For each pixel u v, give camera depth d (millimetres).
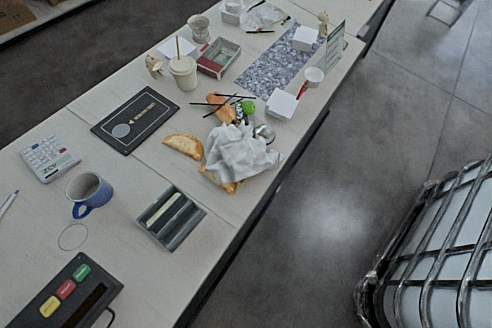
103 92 978
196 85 1062
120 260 727
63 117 903
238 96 1041
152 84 1034
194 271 746
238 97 1043
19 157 814
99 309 638
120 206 795
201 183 874
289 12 1421
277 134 1022
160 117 954
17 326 608
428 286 988
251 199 877
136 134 905
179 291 716
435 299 955
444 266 1042
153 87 1028
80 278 662
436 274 1047
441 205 1403
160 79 1053
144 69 1063
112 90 989
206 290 1207
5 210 734
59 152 827
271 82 1148
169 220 793
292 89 1151
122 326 659
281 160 938
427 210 1627
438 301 936
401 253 1430
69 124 894
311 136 1825
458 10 3434
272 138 979
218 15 1306
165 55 1102
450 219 1290
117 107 958
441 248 1081
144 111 955
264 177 924
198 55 1152
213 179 862
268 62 1205
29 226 729
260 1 1396
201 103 992
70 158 822
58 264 698
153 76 1037
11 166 797
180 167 888
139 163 870
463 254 997
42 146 830
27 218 738
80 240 734
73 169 824
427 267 1141
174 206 805
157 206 802
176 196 782
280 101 1035
